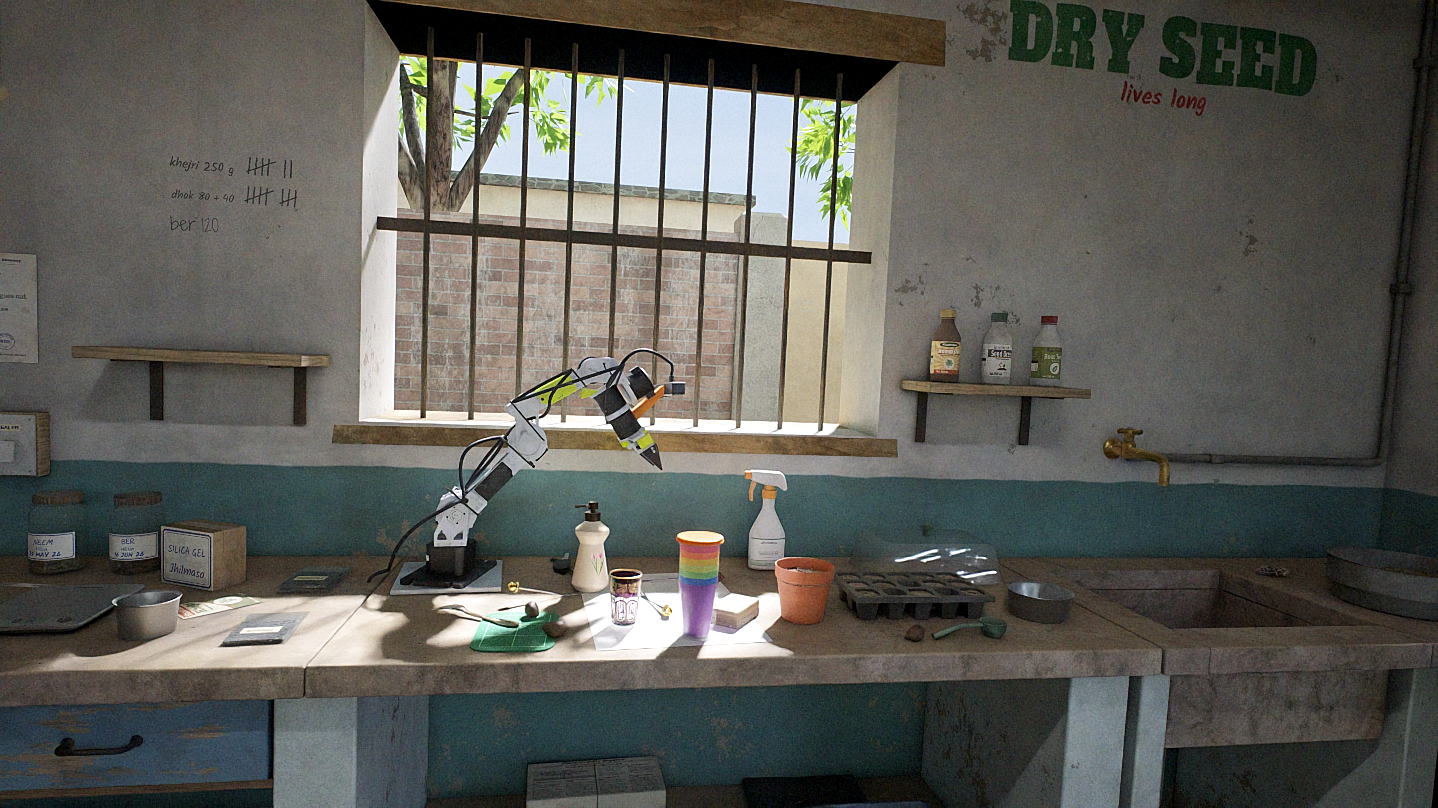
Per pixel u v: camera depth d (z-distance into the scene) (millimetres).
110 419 1610
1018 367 1943
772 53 1821
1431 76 2068
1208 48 1964
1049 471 1979
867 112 2044
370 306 1747
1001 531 1970
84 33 1550
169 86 1582
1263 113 2005
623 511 1804
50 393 1588
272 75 1612
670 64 1919
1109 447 1989
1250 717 1492
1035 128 1903
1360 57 2040
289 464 1674
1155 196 1971
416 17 1712
